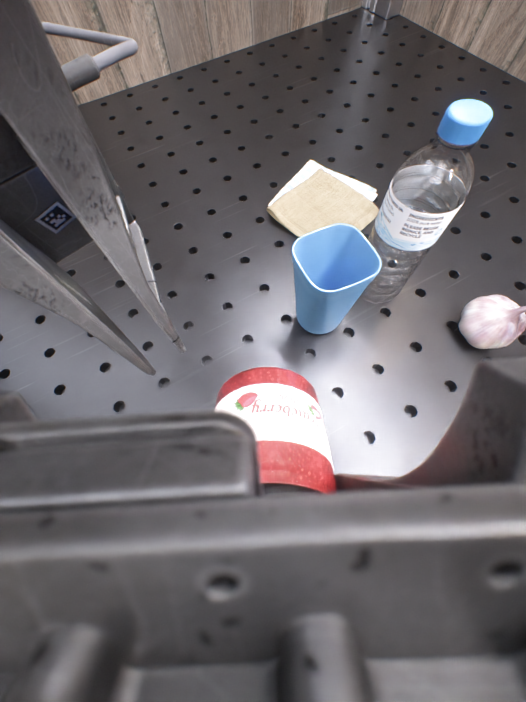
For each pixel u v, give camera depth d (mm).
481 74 495
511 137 427
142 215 401
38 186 111
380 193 395
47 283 101
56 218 128
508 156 411
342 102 483
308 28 591
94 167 93
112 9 451
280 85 513
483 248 349
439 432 268
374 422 274
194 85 527
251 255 363
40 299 102
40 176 109
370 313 321
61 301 105
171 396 295
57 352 321
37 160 84
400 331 311
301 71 528
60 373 311
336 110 475
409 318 317
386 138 440
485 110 171
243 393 147
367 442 279
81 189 94
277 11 552
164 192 417
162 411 289
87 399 298
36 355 321
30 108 76
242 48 571
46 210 121
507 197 380
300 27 590
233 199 404
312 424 138
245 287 344
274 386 147
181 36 514
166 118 490
